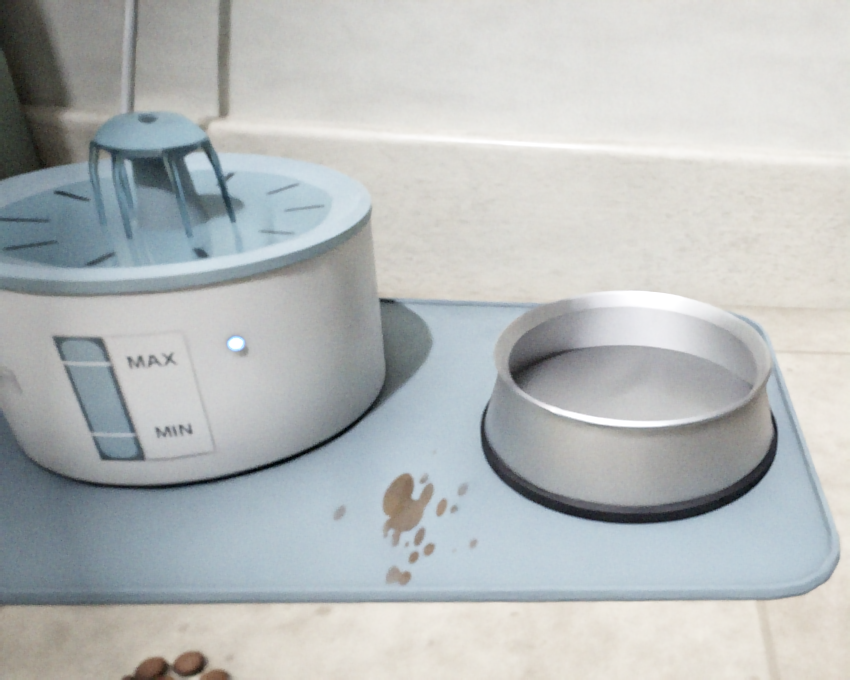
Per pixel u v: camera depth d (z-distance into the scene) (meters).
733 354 0.480
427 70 0.527
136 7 0.447
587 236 0.578
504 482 0.399
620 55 0.532
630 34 0.526
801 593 0.351
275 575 0.334
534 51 0.526
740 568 0.360
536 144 0.544
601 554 0.361
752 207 0.578
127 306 0.326
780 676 0.313
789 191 0.574
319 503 0.375
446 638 0.316
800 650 0.325
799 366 0.538
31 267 0.316
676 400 0.459
